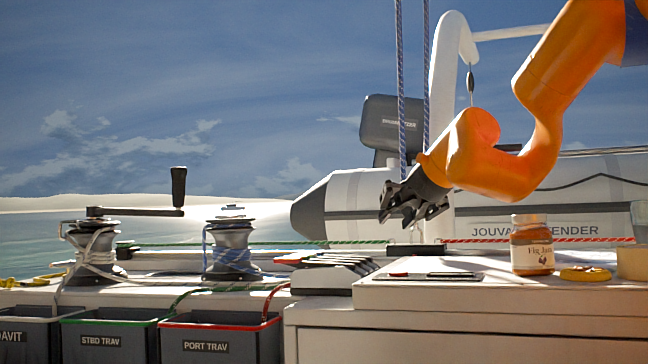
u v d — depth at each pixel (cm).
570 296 88.1
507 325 90.5
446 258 132.8
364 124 308.6
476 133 88.4
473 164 84.2
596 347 86.4
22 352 121.4
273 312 115.5
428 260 130.0
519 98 78.9
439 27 210.3
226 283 132.3
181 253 169.0
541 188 222.2
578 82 75.1
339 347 99.1
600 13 70.0
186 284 135.2
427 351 94.3
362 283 99.1
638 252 90.2
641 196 210.2
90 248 144.5
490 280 96.5
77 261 144.8
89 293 130.0
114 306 128.4
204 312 119.9
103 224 144.0
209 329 107.4
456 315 93.0
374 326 97.2
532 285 90.4
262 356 105.8
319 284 114.8
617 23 70.4
